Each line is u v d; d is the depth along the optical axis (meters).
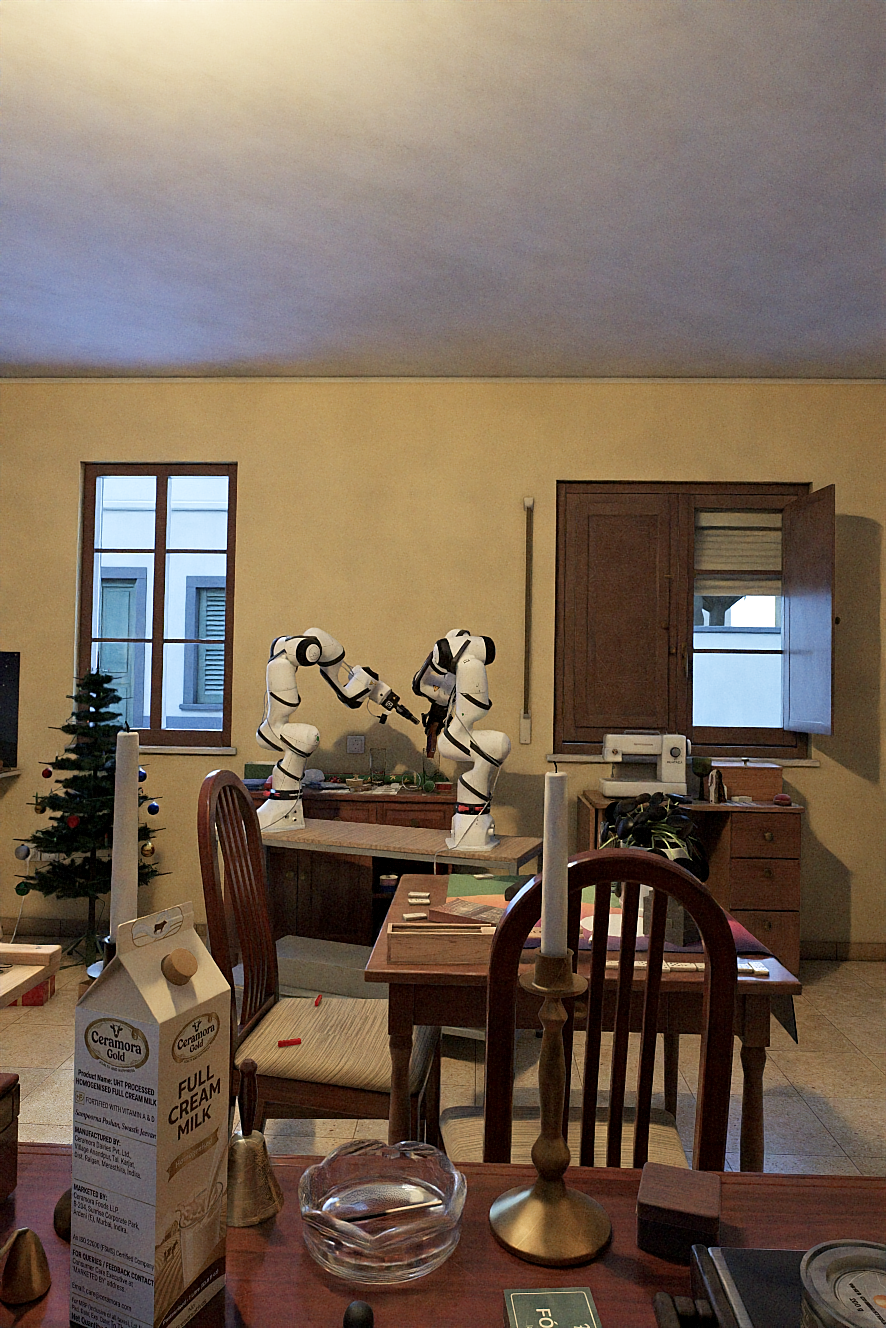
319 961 3.013
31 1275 0.572
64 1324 0.551
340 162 2.384
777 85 2.043
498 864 2.701
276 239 2.809
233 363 3.921
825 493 3.629
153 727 4.124
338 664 3.324
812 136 2.230
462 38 1.913
